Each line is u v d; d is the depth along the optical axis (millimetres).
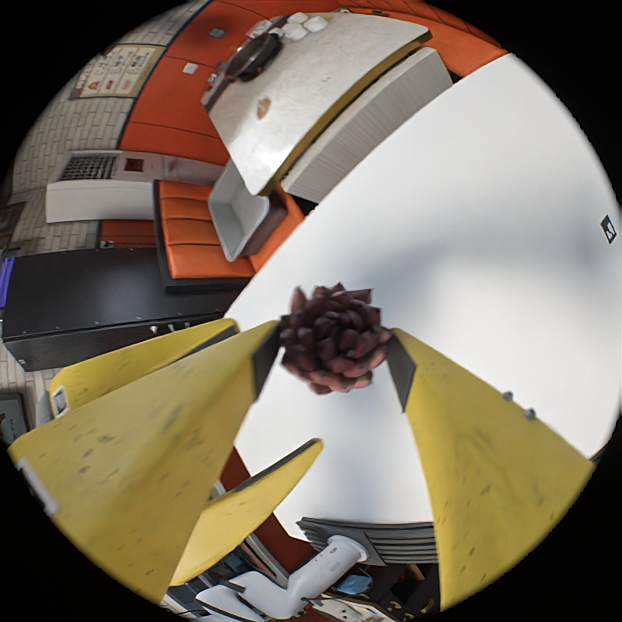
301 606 181
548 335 195
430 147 277
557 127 96
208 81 1004
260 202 1167
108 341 760
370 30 330
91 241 1072
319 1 483
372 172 353
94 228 1118
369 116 531
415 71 370
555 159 132
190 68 853
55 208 784
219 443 54
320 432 484
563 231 160
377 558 331
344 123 539
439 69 352
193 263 1037
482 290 265
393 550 314
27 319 413
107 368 94
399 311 353
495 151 207
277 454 601
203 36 612
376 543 353
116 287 789
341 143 608
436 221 298
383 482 382
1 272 390
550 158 139
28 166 466
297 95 577
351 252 400
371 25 315
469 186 253
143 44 395
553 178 149
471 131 223
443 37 321
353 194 383
